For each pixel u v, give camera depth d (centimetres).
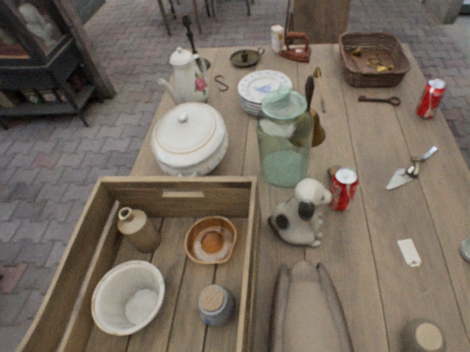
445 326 58.9
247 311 50.2
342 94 108.2
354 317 61.4
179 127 78.4
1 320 141.0
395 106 101.5
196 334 60.5
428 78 238.9
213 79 118.3
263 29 306.4
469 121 205.8
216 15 316.1
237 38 298.0
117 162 201.3
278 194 81.7
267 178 85.5
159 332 61.1
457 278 64.7
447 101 220.1
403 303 62.4
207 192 68.0
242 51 122.9
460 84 232.4
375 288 64.8
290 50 123.0
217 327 61.1
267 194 82.0
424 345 52.0
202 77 100.6
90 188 188.6
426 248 69.6
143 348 59.3
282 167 87.7
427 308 61.4
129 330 54.1
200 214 76.1
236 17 328.1
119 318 59.9
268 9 336.0
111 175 194.5
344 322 54.1
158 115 106.3
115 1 390.5
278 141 94.6
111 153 207.3
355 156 88.6
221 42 294.9
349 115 100.1
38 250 163.1
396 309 61.8
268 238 73.7
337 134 94.9
